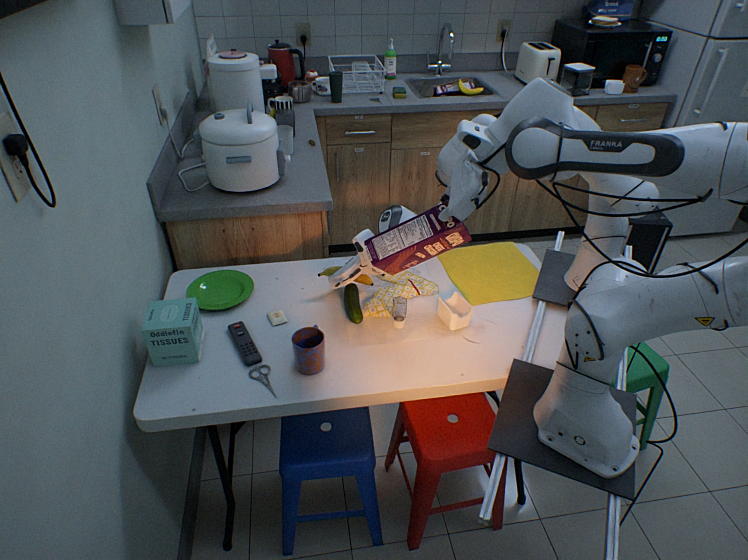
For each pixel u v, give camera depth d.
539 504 1.778
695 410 2.126
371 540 1.669
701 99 2.662
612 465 1.030
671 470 1.894
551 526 1.715
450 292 1.551
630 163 0.740
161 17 1.413
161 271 1.619
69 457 0.916
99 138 1.193
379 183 2.767
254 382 1.245
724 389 2.223
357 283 1.582
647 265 2.587
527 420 1.130
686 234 3.214
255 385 1.237
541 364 1.308
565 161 0.783
